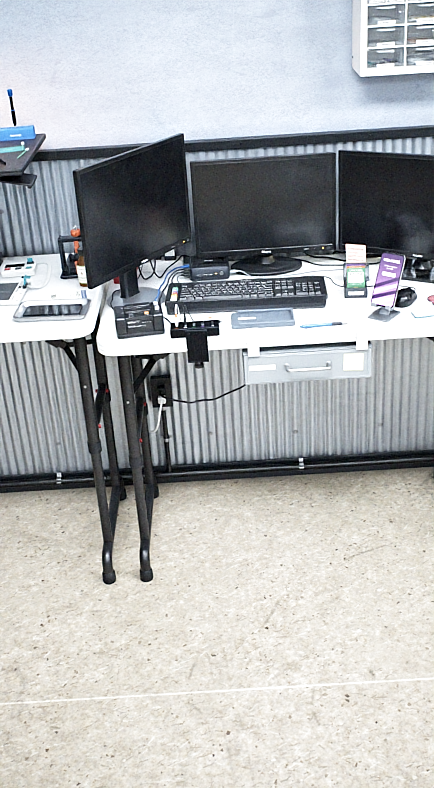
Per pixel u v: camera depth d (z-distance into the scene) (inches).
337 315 104.52
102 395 120.99
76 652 108.60
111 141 117.02
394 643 106.90
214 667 105.19
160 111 115.46
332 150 117.50
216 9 110.20
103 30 111.00
